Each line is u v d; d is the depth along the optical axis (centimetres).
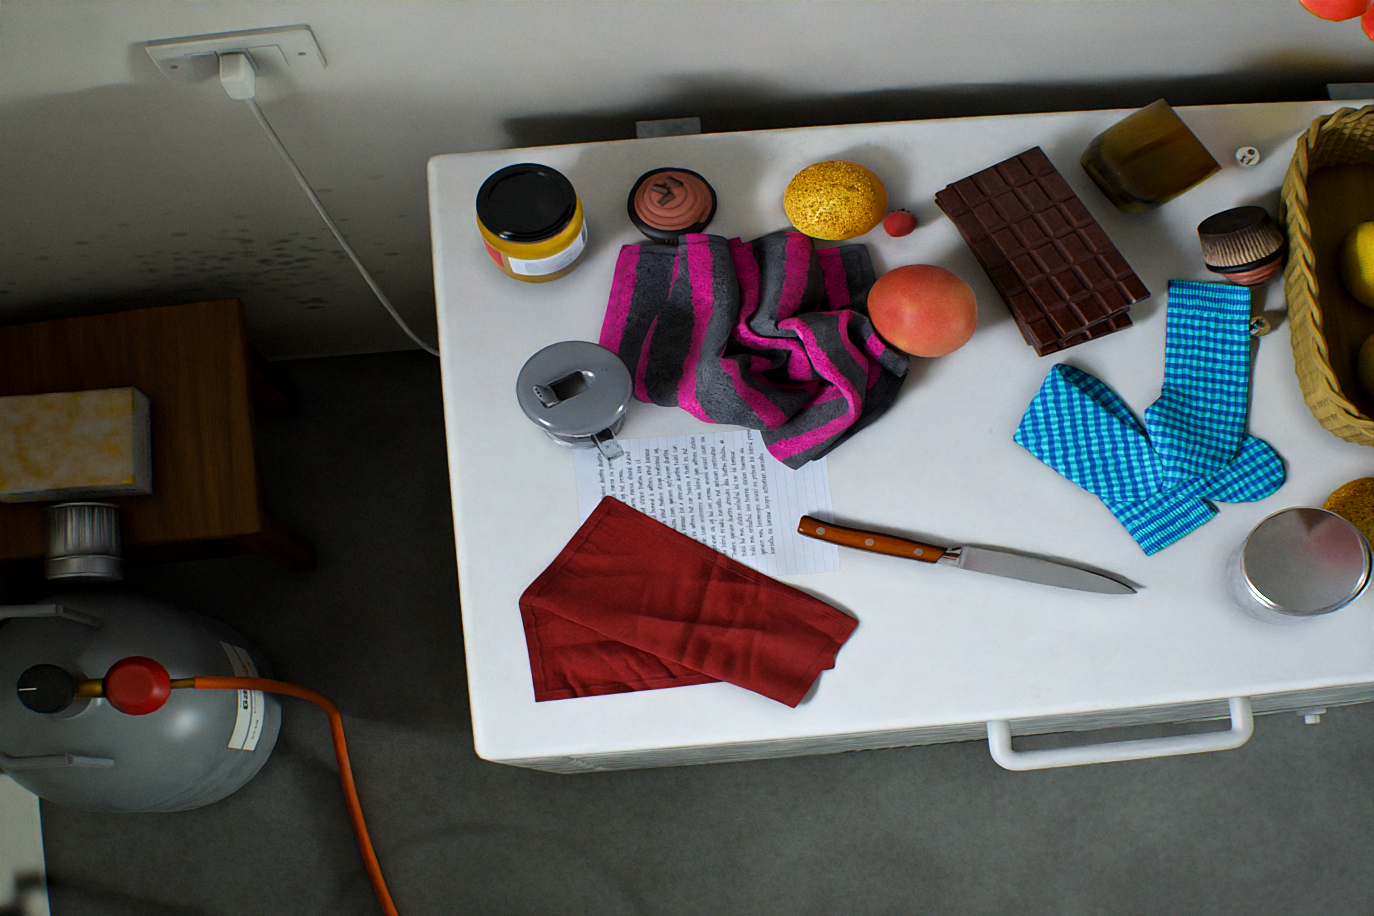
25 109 145.7
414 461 232.4
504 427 146.3
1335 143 146.4
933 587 143.6
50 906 220.7
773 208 150.0
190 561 229.8
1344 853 221.7
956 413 146.5
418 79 148.5
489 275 148.9
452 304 148.4
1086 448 145.1
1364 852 221.7
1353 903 220.4
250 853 222.2
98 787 187.0
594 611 141.6
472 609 143.4
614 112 159.7
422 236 189.8
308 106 151.9
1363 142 147.3
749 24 142.9
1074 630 142.9
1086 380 146.6
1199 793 223.5
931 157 151.0
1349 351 147.0
